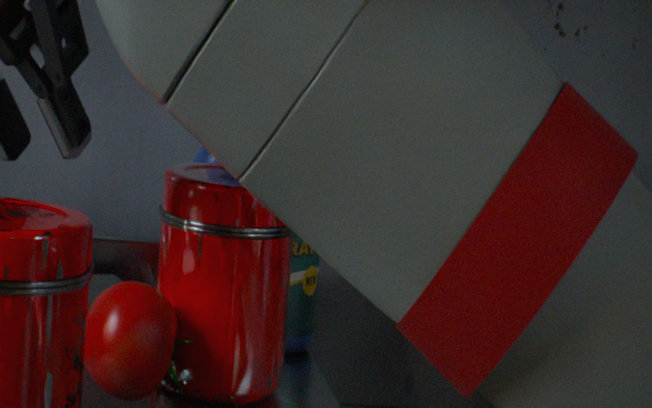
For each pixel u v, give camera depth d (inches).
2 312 30.66
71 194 47.29
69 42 33.73
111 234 47.67
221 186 38.39
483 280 17.64
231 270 38.63
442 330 18.07
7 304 30.66
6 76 46.45
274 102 17.51
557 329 17.74
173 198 39.03
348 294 49.23
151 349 37.19
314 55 17.30
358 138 17.46
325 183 17.79
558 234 17.50
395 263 17.96
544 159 17.61
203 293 38.74
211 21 17.36
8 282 30.51
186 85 17.91
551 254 17.49
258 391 39.48
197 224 38.50
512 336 17.70
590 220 17.55
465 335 17.94
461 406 50.42
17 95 46.59
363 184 17.64
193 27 17.45
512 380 18.07
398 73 17.38
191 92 17.94
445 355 18.26
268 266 39.06
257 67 17.42
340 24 17.28
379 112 17.39
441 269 17.76
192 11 17.38
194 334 38.93
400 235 17.77
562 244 17.49
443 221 17.61
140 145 47.43
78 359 32.14
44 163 47.01
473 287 17.69
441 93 17.47
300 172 17.84
